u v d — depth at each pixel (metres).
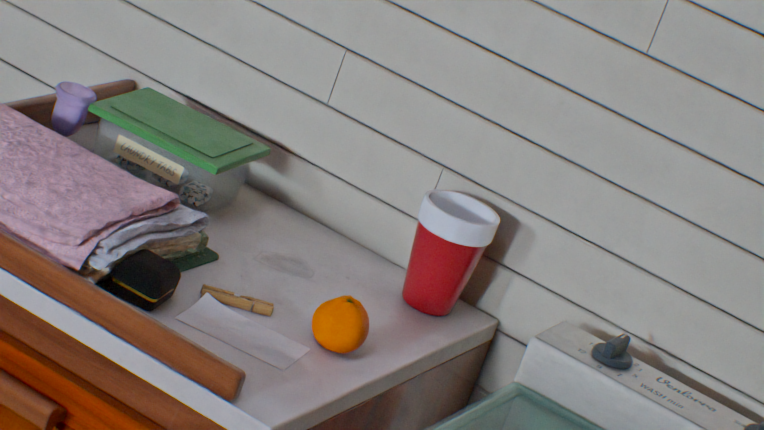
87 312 2.121
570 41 2.370
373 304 2.383
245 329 2.219
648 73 2.334
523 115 2.409
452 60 2.439
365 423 2.246
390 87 2.481
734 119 2.297
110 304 2.108
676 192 2.340
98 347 2.122
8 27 2.717
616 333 2.398
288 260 2.416
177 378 2.084
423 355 2.305
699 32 2.300
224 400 2.065
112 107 2.451
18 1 2.704
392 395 2.275
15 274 2.157
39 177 2.231
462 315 2.435
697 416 2.251
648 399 2.255
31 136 2.318
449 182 2.465
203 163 2.397
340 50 2.503
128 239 2.202
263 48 2.551
